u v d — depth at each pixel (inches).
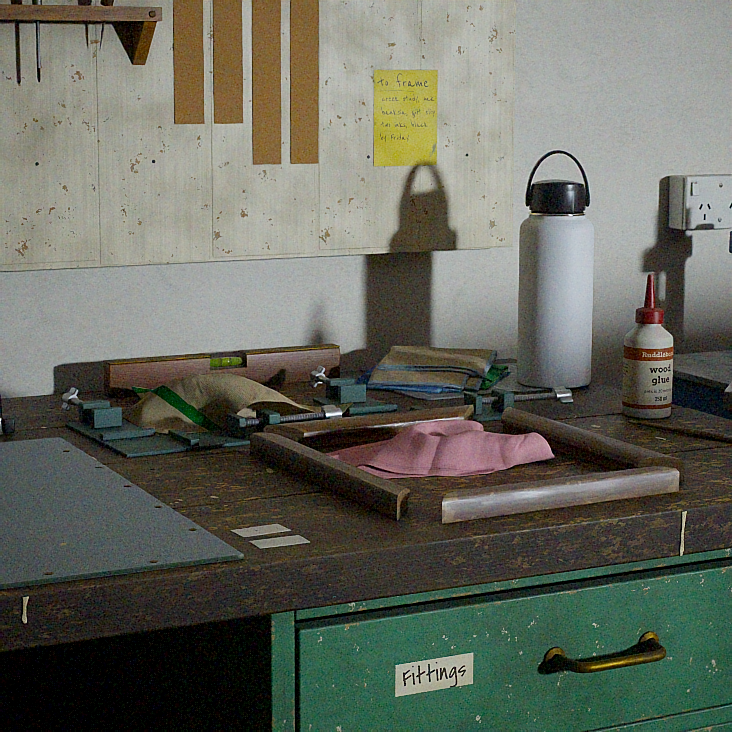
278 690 56.60
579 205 82.82
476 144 89.68
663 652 61.47
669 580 62.88
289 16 84.11
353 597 55.76
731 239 94.71
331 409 74.16
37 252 80.38
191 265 85.33
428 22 87.44
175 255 83.37
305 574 54.87
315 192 86.12
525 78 92.04
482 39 88.93
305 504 61.41
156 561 53.54
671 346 76.66
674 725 64.10
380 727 58.43
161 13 79.24
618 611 62.08
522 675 60.66
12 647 50.97
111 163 81.30
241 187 84.34
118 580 52.19
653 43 95.25
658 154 96.47
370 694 58.06
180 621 53.22
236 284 86.53
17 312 81.83
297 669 56.83
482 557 57.69
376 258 89.74
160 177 82.46
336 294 89.04
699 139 97.54
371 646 57.80
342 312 89.35
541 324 83.11
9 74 78.58
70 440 71.90
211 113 83.11
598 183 95.01
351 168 86.76
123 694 70.67
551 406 79.59
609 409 78.92
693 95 96.93
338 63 85.61
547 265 82.55
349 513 60.18
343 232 87.09
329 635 57.04
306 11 84.42
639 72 95.13
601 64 93.98
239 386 73.40
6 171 79.18
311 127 85.45
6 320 81.65
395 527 58.35
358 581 55.75
